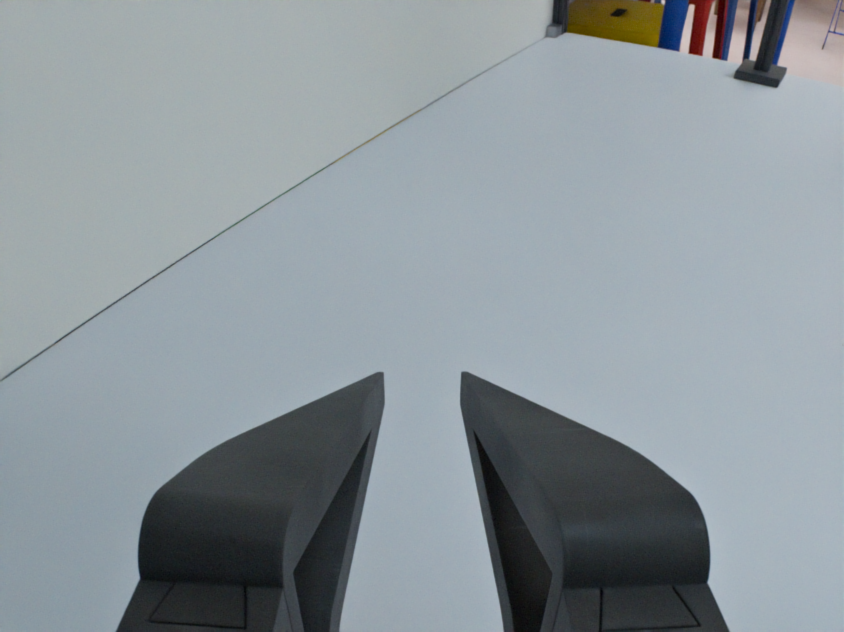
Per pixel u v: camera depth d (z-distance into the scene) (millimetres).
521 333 413
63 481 347
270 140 546
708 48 3010
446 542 302
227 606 66
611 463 83
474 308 436
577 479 78
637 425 346
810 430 330
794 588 264
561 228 503
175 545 69
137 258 480
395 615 276
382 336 422
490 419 108
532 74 779
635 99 696
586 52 833
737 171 555
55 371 422
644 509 70
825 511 292
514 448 91
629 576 68
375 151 640
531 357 395
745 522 293
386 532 309
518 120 671
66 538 318
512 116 681
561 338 406
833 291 417
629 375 376
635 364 382
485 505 117
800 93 689
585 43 864
